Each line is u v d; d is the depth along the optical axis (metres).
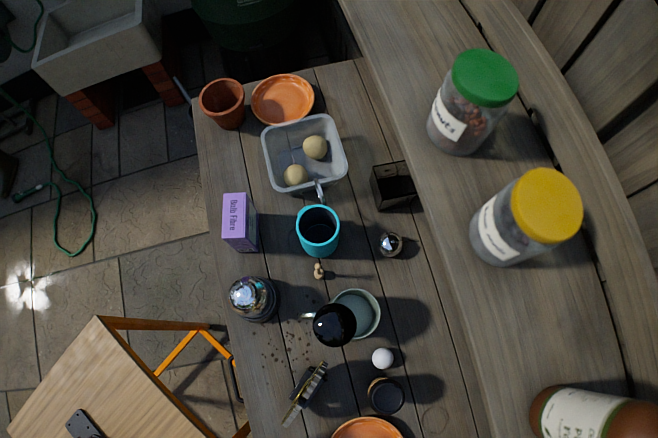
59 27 1.537
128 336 1.564
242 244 0.694
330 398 0.672
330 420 0.659
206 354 1.524
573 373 0.371
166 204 1.746
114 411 0.692
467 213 0.439
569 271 0.409
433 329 0.701
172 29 1.912
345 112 0.858
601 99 0.345
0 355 1.541
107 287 1.633
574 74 0.376
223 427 1.426
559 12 0.388
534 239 0.311
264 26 1.421
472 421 0.640
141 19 1.337
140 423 0.683
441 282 0.728
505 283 0.411
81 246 1.704
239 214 0.656
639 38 0.262
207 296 1.601
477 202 0.443
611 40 0.299
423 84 0.500
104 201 1.771
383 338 0.702
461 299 0.409
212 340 1.415
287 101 0.864
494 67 0.356
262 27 1.422
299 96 0.869
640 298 0.316
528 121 0.475
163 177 1.791
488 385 0.377
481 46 0.519
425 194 0.449
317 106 0.867
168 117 1.901
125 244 1.694
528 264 0.416
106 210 1.755
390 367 0.684
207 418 1.439
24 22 1.483
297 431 0.655
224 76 1.963
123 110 1.944
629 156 0.349
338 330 0.573
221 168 0.830
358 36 0.534
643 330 0.314
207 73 1.978
